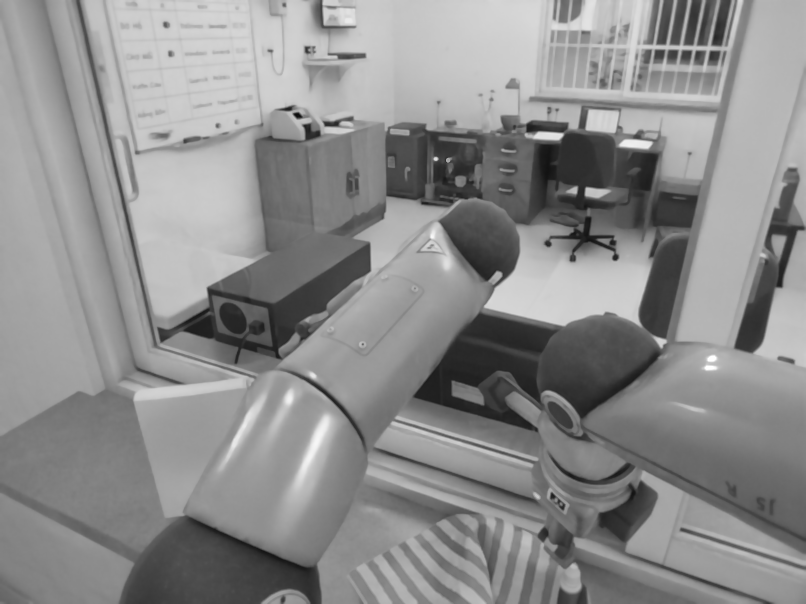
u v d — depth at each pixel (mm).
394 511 752
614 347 292
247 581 242
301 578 261
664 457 248
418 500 764
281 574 253
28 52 747
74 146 829
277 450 270
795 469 200
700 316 512
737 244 475
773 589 592
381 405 309
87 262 884
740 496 219
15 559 1519
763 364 235
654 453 253
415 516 745
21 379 1078
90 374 967
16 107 779
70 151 825
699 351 262
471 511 729
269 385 291
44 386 1048
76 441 873
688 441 235
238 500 260
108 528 722
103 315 928
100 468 820
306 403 281
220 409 685
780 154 440
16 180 829
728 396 228
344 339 315
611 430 273
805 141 4413
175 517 740
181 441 693
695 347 269
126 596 249
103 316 929
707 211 475
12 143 798
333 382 295
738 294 490
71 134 822
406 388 327
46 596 1531
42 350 998
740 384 229
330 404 284
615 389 285
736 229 471
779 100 423
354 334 318
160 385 975
